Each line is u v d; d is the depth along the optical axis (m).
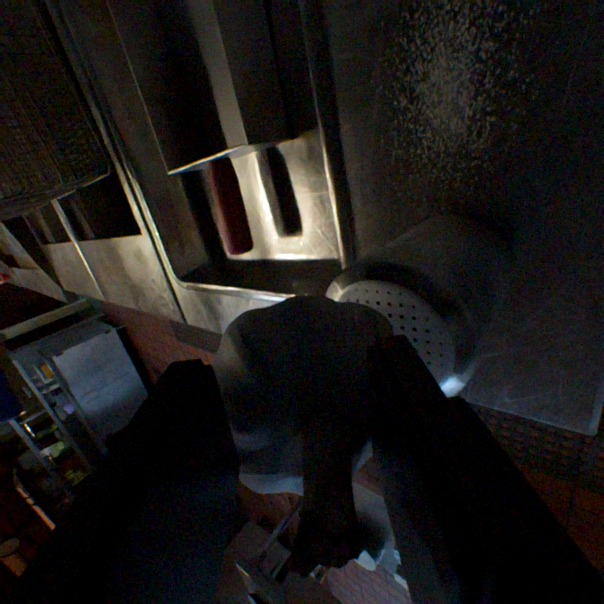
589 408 0.189
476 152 0.169
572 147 0.146
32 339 5.358
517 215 0.170
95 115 0.408
